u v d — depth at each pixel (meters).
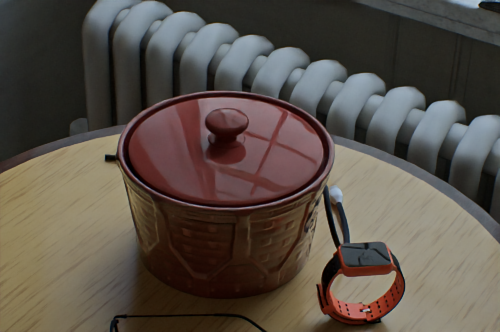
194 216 0.979
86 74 1.780
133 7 1.726
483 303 1.052
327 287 0.993
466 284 1.074
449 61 1.802
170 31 1.683
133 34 1.703
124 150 1.047
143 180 1.008
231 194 0.985
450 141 1.503
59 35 2.070
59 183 1.188
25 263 1.079
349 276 0.979
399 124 1.522
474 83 1.806
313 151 1.045
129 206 1.064
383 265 0.977
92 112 1.813
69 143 1.252
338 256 0.993
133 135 1.061
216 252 1.007
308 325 1.020
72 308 1.029
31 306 1.029
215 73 1.681
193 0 2.056
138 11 1.715
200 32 1.668
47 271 1.070
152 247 1.041
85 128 1.931
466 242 1.127
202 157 1.021
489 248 1.120
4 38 1.946
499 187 1.443
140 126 1.074
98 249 1.100
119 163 1.026
